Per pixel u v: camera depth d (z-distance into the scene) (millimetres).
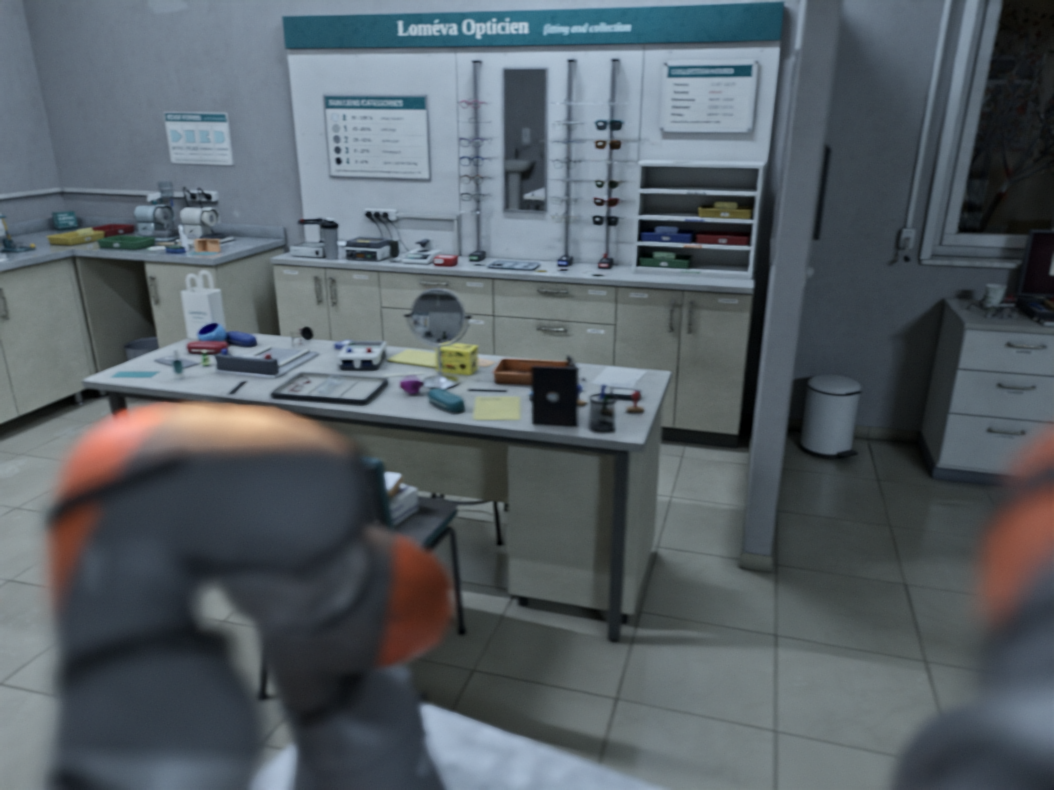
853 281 4068
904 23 3646
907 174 3842
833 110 3839
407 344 4452
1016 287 3875
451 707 2402
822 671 2559
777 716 2372
